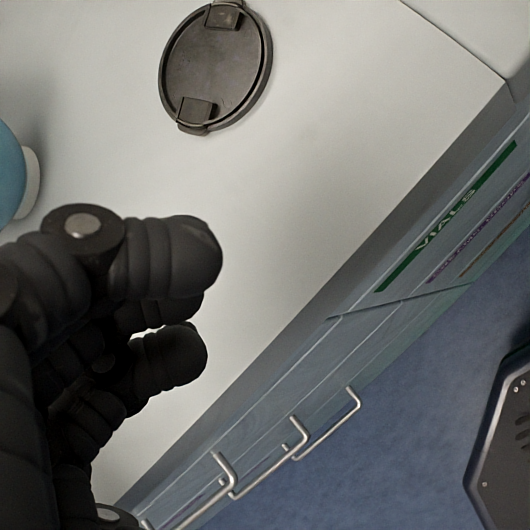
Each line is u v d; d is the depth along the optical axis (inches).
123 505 11.49
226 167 9.04
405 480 43.21
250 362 8.85
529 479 29.02
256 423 21.27
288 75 8.39
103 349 4.35
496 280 39.38
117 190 10.44
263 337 8.71
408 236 14.28
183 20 9.30
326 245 8.11
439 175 7.78
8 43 12.84
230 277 9.03
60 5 11.62
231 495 28.30
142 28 10.11
